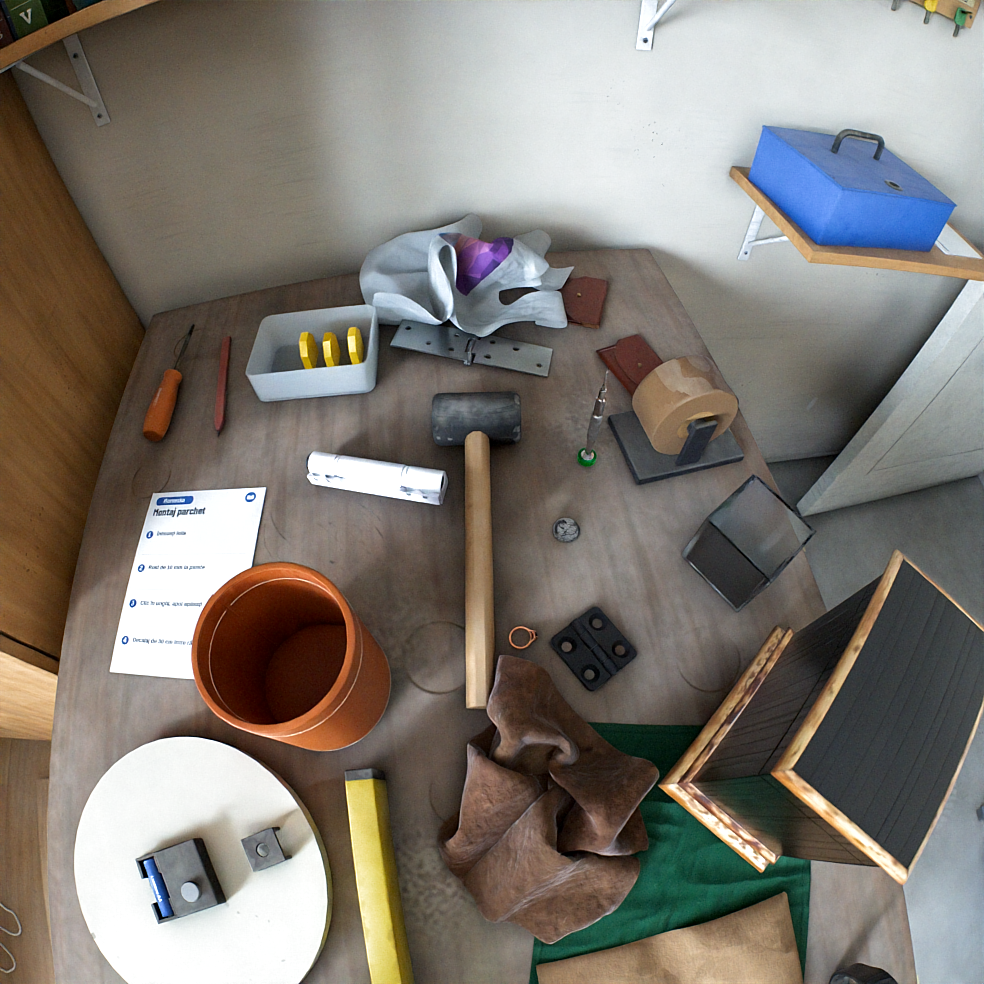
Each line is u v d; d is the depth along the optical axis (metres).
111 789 0.369
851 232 0.540
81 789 0.382
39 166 0.463
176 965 0.295
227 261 0.710
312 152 0.594
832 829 0.210
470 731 0.423
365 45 0.483
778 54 0.507
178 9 0.389
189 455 0.576
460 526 0.522
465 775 0.404
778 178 0.581
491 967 0.322
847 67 0.508
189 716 0.426
